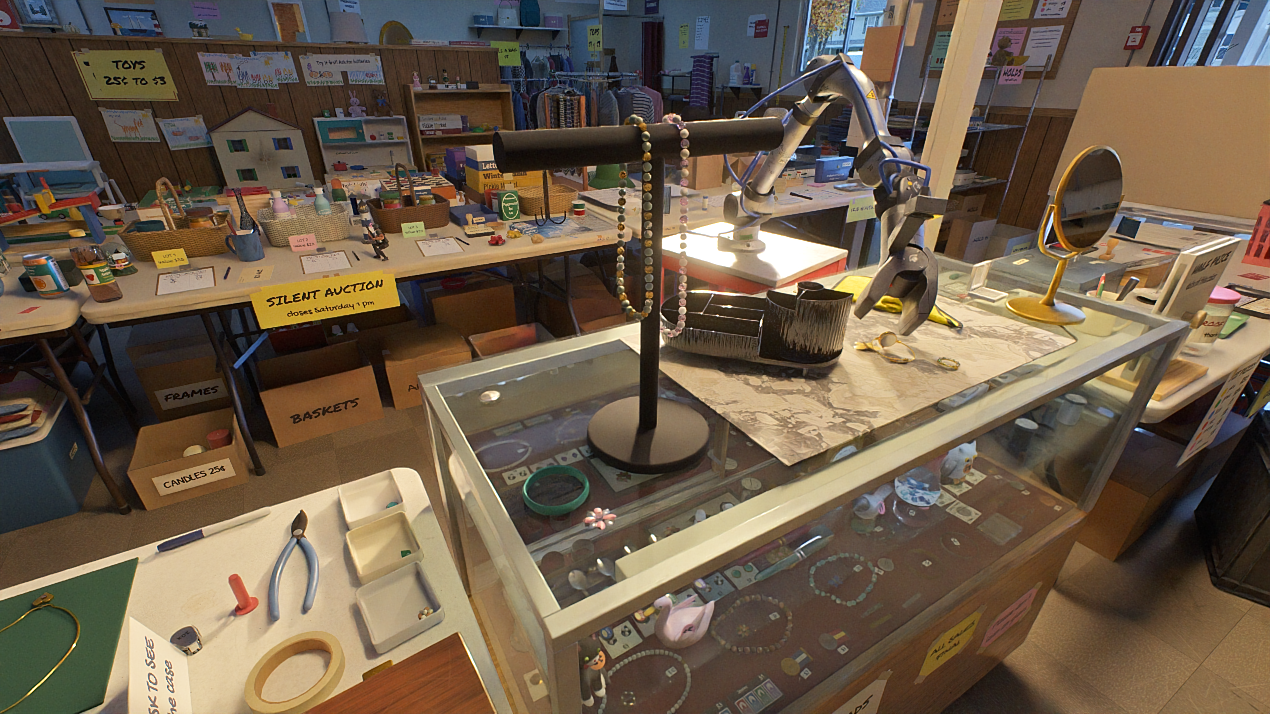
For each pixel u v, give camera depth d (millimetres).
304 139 4816
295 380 2463
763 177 1264
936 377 805
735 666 885
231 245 2110
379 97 4859
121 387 2418
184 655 672
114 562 802
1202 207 2621
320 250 2082
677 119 514
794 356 806
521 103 5804
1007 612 1194
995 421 732
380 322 3069
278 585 757
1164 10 3574
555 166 473
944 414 771
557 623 459
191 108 4379
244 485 2059
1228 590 1659
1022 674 1435
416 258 2050
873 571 1042
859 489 615
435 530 854
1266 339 1461
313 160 4909
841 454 877
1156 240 2228
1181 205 2677
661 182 532
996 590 1079
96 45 4004
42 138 3868
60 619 718
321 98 4761
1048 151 4255
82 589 758
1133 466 1744
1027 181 4419
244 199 2367
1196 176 2613
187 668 661
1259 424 1733
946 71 1270
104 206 2495
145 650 610
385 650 675
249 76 4469
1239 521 1677
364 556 806
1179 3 3512
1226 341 1450
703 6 7010
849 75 987
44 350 1709
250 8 6265
